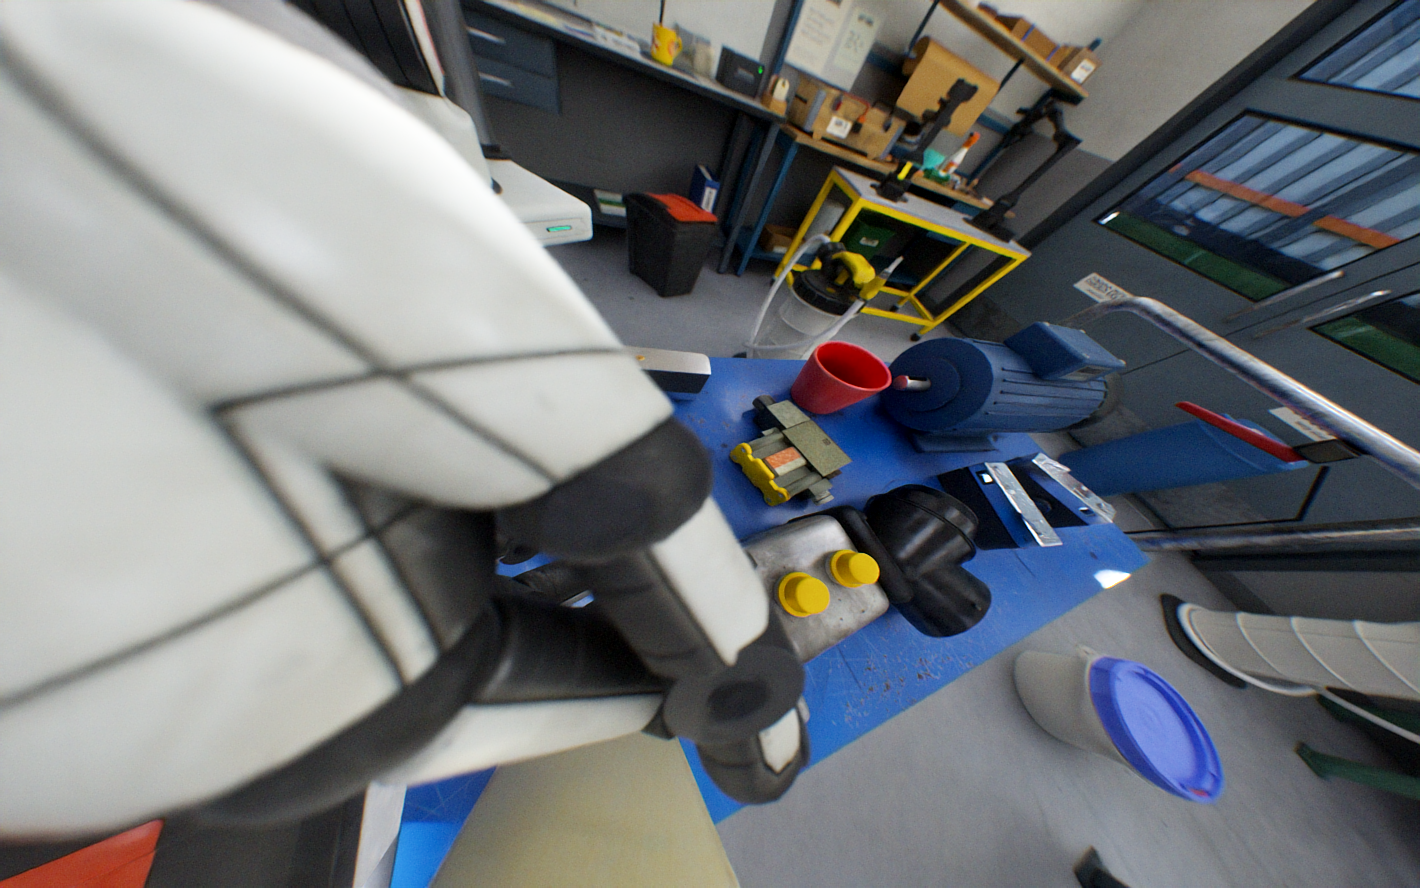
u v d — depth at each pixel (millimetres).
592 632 57
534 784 94
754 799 56
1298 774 1085
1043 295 2190
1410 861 1011
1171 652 1249
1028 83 1860
